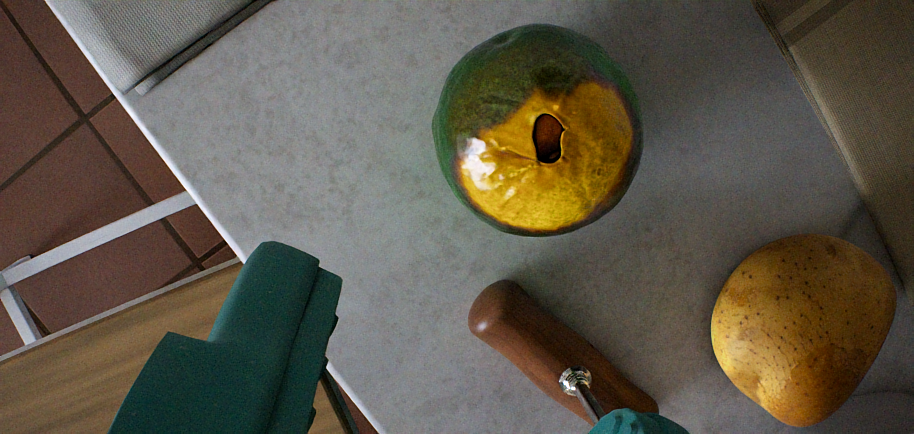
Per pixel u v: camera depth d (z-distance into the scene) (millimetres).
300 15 292
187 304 414
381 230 320
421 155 312
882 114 317
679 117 316
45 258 1094
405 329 335
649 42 305
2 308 1245
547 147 241
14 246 1215
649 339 346
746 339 302
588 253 331
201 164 306
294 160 309
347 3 292
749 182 327
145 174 1200
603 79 242
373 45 298
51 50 1126
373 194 316
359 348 335
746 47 309
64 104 1155
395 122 307
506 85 240
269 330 70
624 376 350
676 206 328
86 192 1200
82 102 1156
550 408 352
